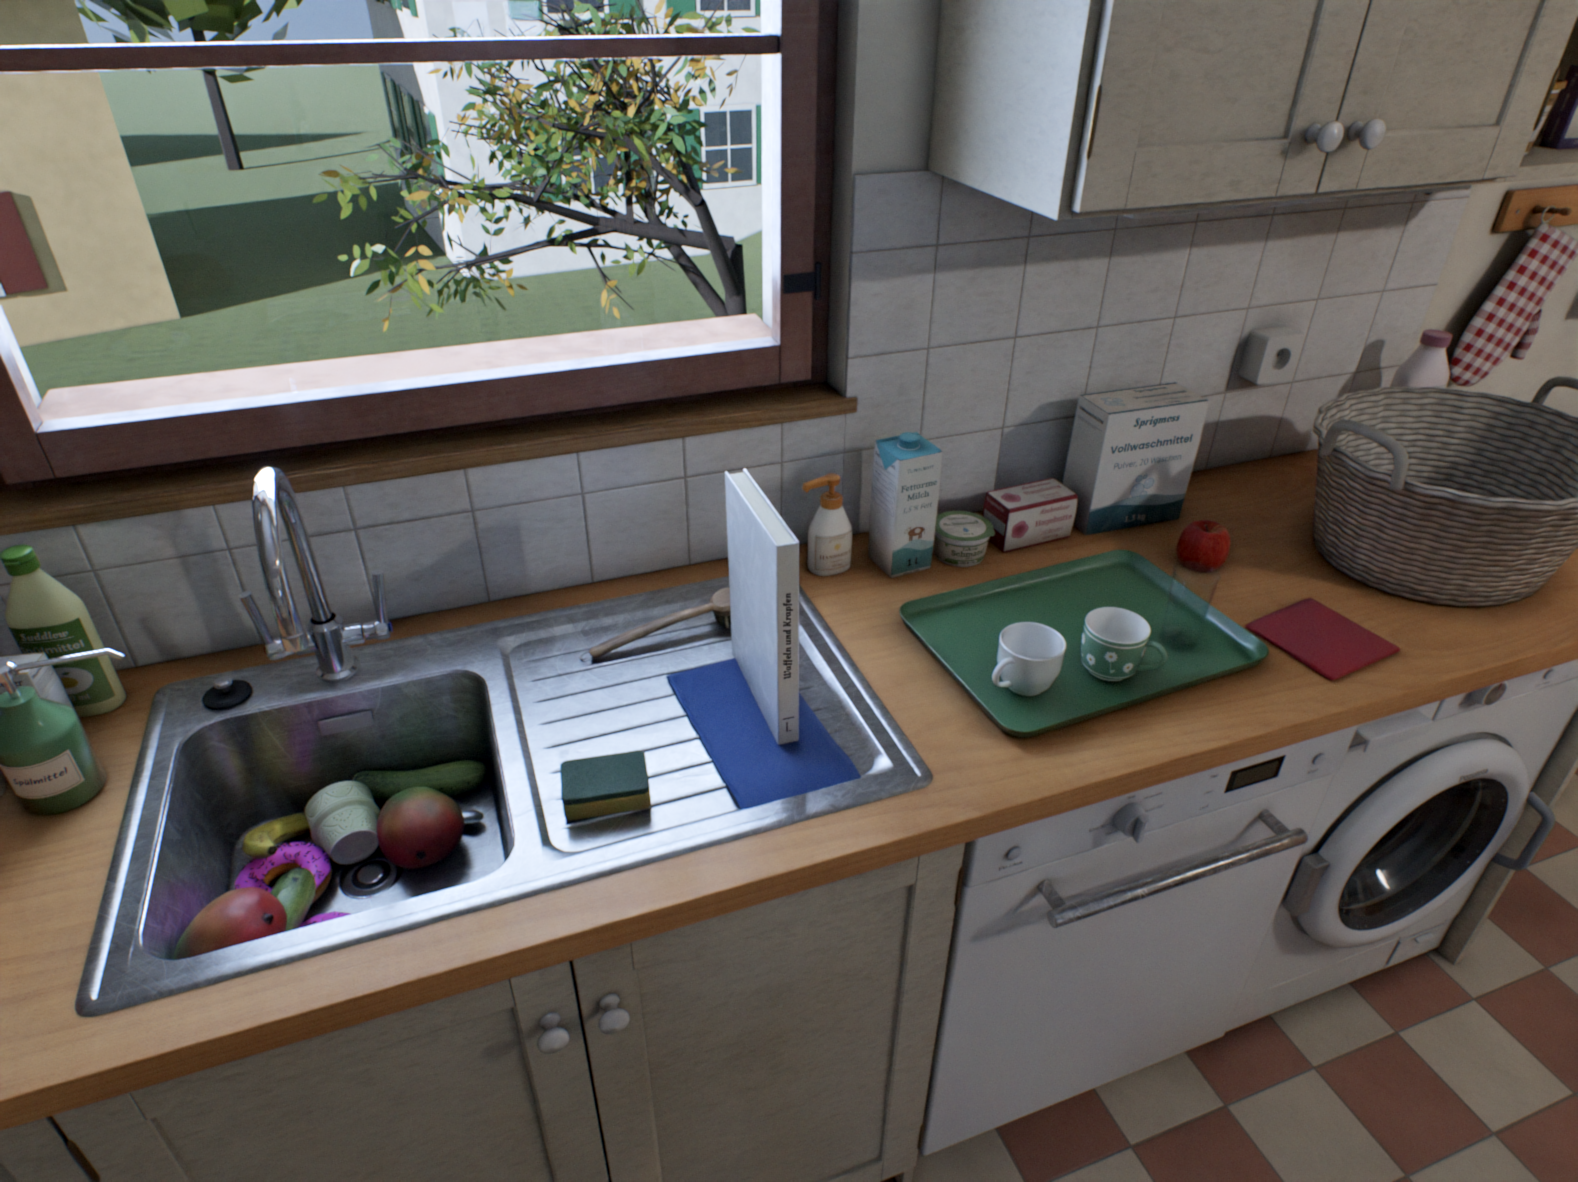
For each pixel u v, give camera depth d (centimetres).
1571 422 152.3
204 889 112.5
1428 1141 167.6
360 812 121.7
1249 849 129.6
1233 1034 183.9
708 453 142.4
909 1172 157.3
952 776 113.2
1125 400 153.3
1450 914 191.4
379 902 118.3
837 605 142.5
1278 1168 163.7
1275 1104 172.8
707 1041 116.5
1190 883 139.3
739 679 127.7
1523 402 157.1
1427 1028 185.3
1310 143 112.2
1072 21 100.0
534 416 137.4
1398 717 143.1
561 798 105.9
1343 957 183.5
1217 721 121.8
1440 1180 162.3
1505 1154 165.9
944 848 108.9
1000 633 124.7
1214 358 167.6
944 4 121.4
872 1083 135.7
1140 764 115.2
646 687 126.9
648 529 145.4
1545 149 140.6
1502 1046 182.4
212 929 95.9
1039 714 122.3
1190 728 120.6
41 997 88.5
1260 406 177.5
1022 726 120.4
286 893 109.8
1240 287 161.6
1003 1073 149.1
